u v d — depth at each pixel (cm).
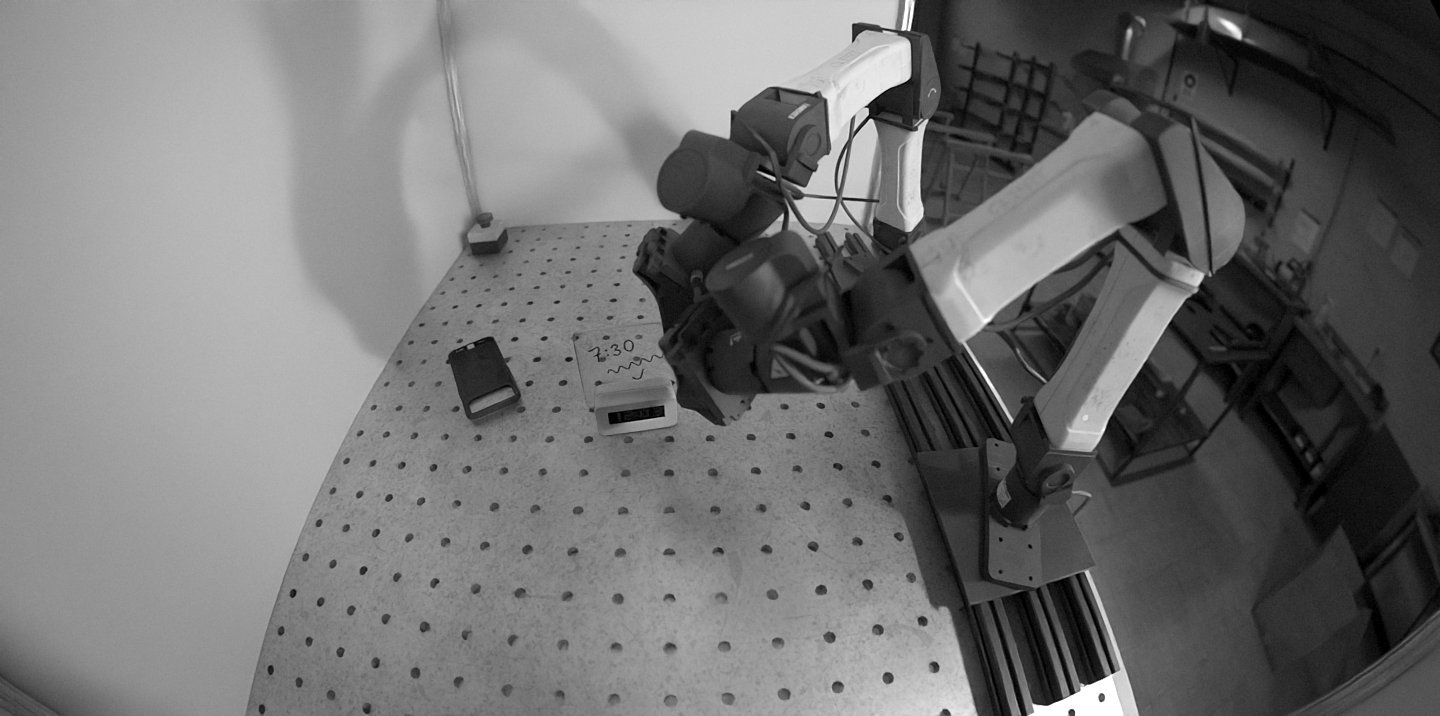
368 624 35.9
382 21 49.4
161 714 12.1
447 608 39.0
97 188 11.8
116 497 15.3
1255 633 77.8
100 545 12.2
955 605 40.7
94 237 12.7
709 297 40.0
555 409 61.1
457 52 73.2
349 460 52.0
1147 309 23.5
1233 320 122.4
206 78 21.3
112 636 10.3
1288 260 144.9
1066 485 34.8
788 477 53.5
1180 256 19.6
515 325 74.0
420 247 75.7
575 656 37.2
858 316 31.1
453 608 39.1
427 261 78.9
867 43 40.6
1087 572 41.5
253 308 35.9
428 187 76.2
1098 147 19.0
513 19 70.6
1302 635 51.3
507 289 82.3
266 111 32.1
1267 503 123.3
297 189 41.1
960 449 52.0
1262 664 65.9
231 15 20.9
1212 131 193.6
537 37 74.0
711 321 39.9
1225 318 124.9
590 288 82.4
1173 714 71.8
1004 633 35.0
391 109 59.1
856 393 64.2
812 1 71.9
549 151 91.3
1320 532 93.6
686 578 44.0
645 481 52.6
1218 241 16.9
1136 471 152.2
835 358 33.0
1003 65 464.6
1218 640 84.3
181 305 24.9
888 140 54.7
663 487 52.1
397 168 64.5
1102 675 29.4
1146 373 171.0
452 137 83.0
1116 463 156.7
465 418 58.4
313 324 47.4
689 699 34.8
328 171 46.7
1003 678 31.6
